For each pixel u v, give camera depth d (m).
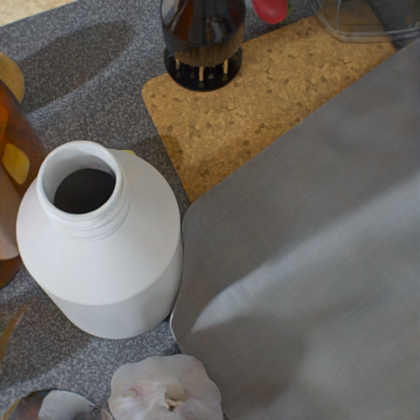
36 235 0.354
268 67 0.513
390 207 0.478
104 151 0.320
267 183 0.486
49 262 0.353
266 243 0.473
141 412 0.405
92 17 0.533
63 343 0.462
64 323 0.466
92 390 0.453
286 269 0.467
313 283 0.464
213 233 0.475
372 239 0.472
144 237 0.351
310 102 0.504
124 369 0.425
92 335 0.463
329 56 0.515
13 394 0.454
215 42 0.455
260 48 0.518
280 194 0.483
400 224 0.475
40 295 0.472
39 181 0.316
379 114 0.499
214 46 0.457
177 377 0.406
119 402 0.413
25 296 0.472
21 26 0.533
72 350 0.461
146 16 0.532
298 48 0.517
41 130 0.507
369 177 0.485
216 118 0.503
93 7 0.536
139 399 0.408
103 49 0.525
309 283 0.464
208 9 0.439
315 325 0.456
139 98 0.513
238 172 0.488
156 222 0.357
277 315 0.459
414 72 0.508
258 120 0.501
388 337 0.453
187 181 0.489
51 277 0.357
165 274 0.373
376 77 0.507
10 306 0.471
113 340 0.462
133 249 0.349
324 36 0.519
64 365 0.458
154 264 0.359
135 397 0.409
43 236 0.350
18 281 0.475
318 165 0.489
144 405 0.406
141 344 0.461
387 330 0.454
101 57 0.523
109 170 0.340
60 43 0.528
